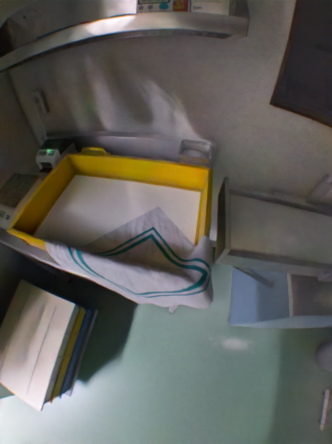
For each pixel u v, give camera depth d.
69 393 0.621
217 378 0.782
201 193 0.597
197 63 0.434
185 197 0.585
